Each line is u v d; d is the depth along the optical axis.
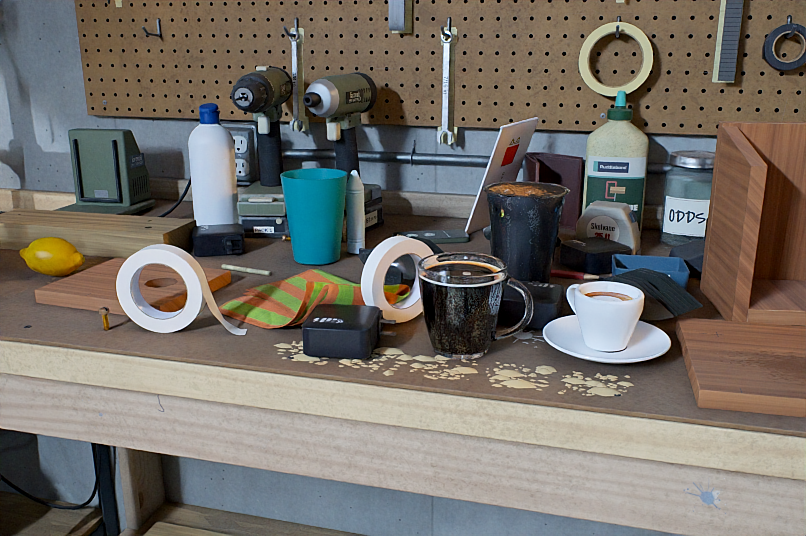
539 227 0.871
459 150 1.288
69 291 0.885
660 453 0.642
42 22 1.429
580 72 1.146
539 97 1.207
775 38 1.074
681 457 0.639
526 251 0.882
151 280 0.927
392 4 1.198
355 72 1.188
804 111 1.114
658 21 1.132
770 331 0.766
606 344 0.734
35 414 0.863
